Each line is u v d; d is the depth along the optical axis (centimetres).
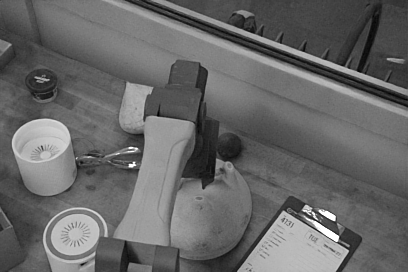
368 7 184.3
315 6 296.3
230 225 117.5
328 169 136.7
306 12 293.4
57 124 127.8
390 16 292.9
